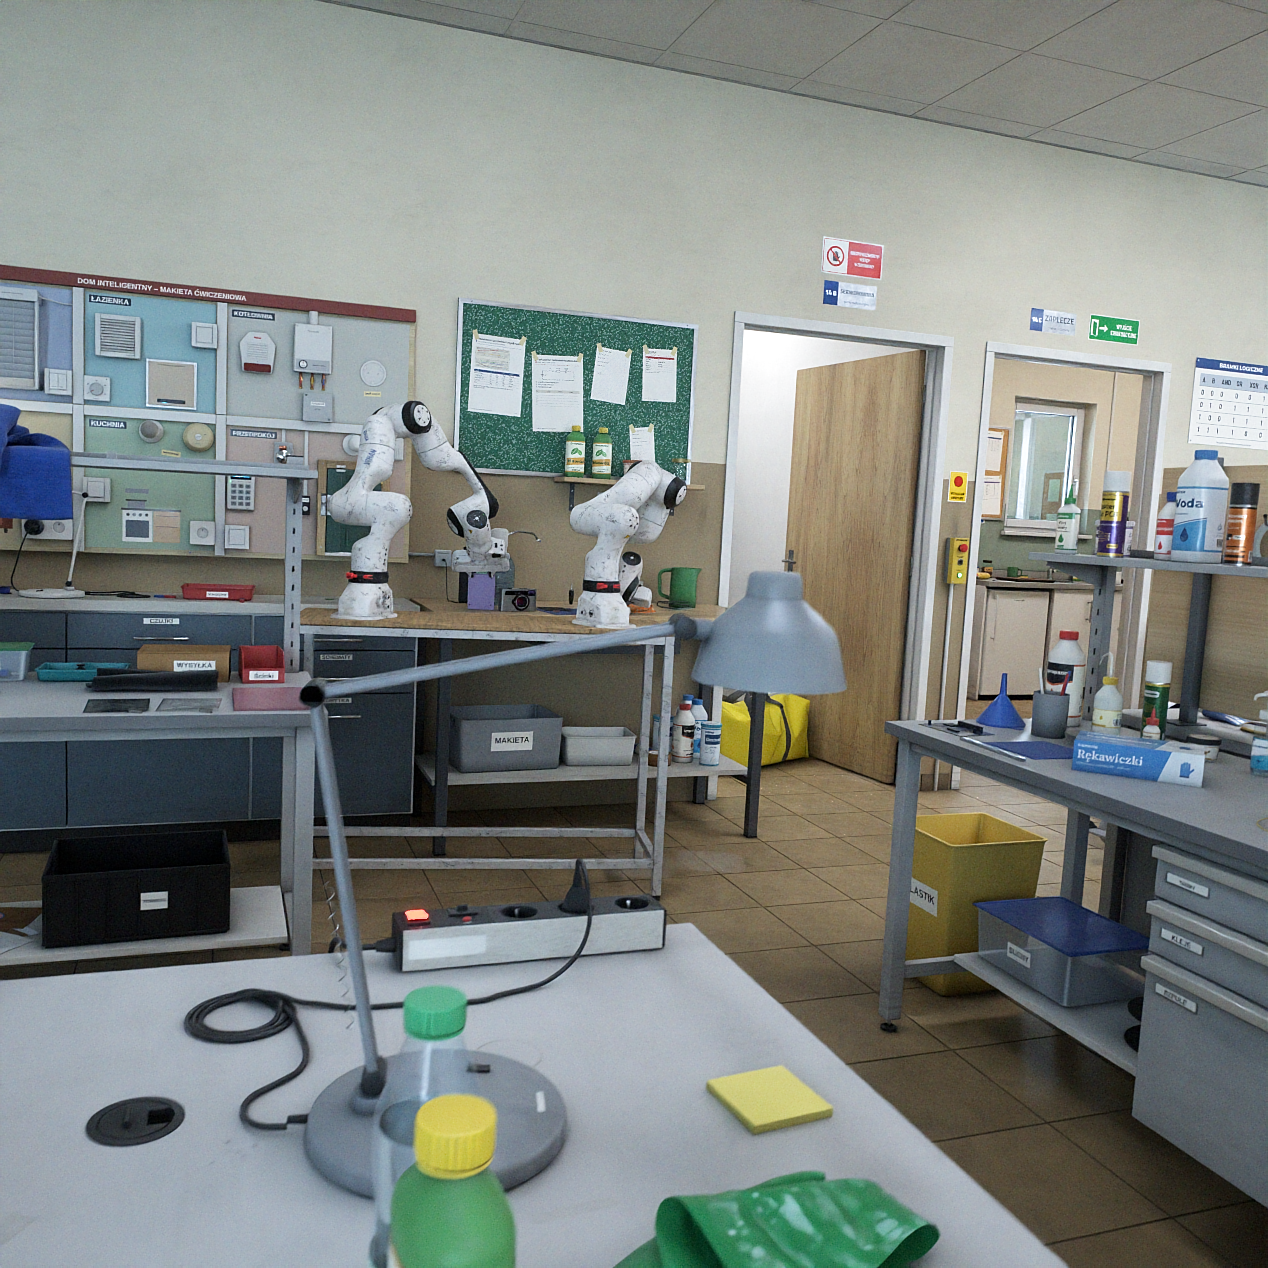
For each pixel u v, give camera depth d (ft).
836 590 18.772
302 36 13.154
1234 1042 5.944
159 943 8.505
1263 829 6.030
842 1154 2.826
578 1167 2.713
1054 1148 7.379
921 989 9.830
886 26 13.116
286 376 13.349
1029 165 16.714
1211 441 18.488
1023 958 8.544
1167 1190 6.965
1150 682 8.269
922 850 9.854
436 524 14.346
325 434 13.576
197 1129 2.794
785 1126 2.936
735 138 15.106
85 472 12.740
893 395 17.444
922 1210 2.610
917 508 17.159
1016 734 8.539
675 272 15.039
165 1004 3.469
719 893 12.096
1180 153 16.895
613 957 4.012
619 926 4.031
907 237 16.162
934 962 9.060
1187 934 6.240
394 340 13.722
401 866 11.275
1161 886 6.415
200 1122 2.826
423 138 13.746
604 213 14.618
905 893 8.853
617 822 14.694
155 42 12.647
